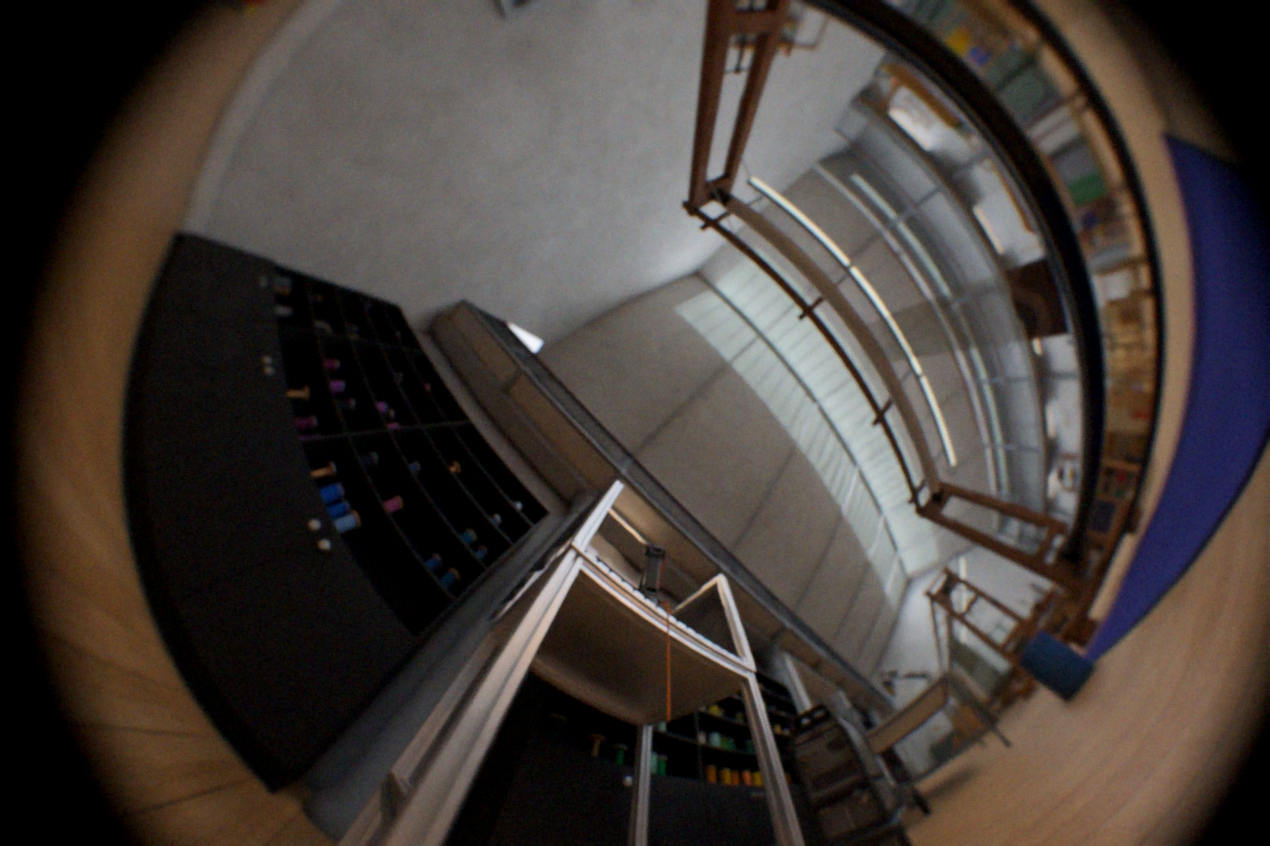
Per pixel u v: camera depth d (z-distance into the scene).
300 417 0.509
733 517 6.946
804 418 8.950
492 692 0.221
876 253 5.322
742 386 8.006
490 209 1.652
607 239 3.848
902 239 4.508
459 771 0.091
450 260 1.849
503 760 0.420
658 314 7.434
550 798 0.328
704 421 7.194
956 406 6.340
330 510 0.472
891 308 6.172
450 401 1.748
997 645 1.084
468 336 2.690
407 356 1.387
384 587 0.671
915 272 4.839
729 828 0.415
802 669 3.308
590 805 0.367
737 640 0.957
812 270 1.798
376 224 0.727
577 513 2.339
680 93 1.135
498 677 0.243
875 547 9.736
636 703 0.815
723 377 7.789
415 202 0.880
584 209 2.727
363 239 0.722
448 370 2.475
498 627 0.688
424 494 0.987
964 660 2.566
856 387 8.409
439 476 1.268
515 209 1.916
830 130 2.413
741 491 7.197
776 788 0.281
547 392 2.971
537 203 2.060
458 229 1.565
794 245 1.754
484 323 2.706
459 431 1.692
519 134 0.957
